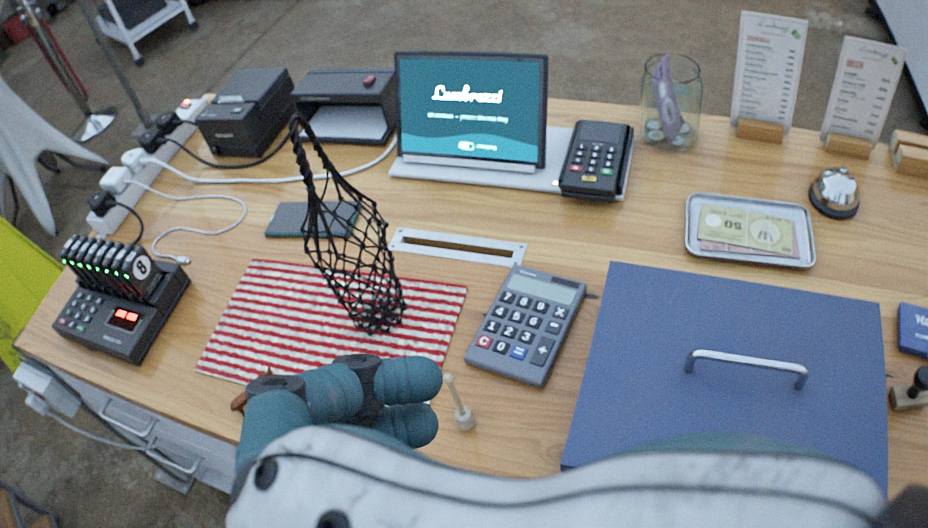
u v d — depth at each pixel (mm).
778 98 848
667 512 62
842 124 824
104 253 850
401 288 837
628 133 933
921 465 535
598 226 848
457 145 948
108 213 1045
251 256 942
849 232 755
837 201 756
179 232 1020
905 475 534
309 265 898
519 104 885
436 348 765
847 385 528
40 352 906
